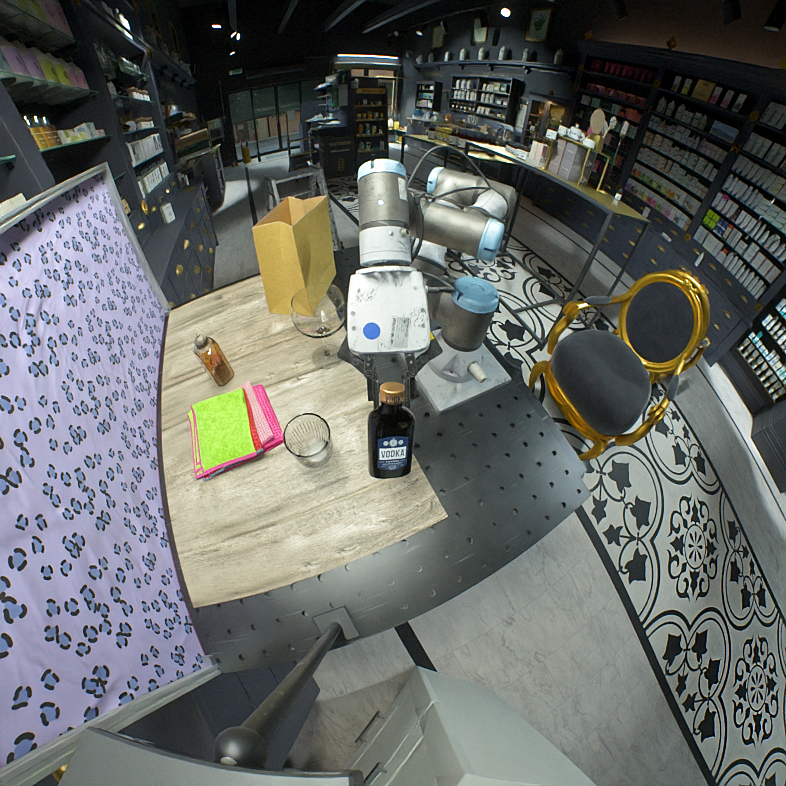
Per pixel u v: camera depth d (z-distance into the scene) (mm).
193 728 187
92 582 170
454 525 474
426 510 486
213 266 2106
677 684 486
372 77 4795
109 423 353
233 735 51
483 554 443
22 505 116
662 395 1655
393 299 329
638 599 874
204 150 2584
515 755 239
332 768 460
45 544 127
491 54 2637
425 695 560
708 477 1236
